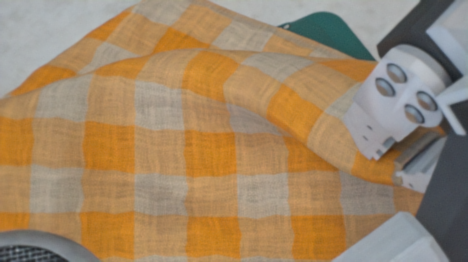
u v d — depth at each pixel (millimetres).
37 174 401
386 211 396
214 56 397
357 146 359
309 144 376
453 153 249
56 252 253
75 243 256
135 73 407
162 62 405
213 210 400
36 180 400
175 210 399
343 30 453
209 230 394
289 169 407
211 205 402
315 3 463
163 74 402
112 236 391
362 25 455
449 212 231
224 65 393
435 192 240
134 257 387
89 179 403
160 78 402
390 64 277
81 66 439
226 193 405
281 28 452
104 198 400
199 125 408
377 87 287
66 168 404
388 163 355
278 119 381
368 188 401
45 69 439
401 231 227
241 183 407
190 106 403
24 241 255
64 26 461
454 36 264
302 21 454
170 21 452
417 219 235
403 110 289
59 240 255
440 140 350
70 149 406
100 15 464
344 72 386
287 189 403
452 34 264
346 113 344
